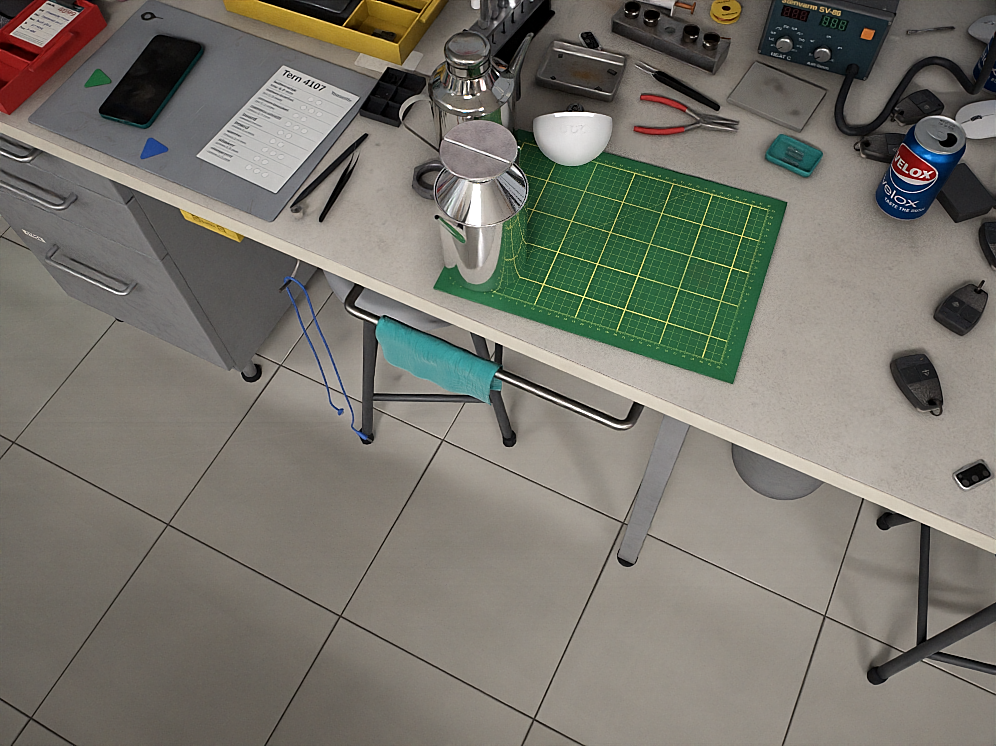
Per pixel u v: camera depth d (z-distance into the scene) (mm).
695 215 1057
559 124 1033
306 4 1255
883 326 979
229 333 1653
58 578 1663
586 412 1045
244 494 1735
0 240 2057
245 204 1083
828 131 1120
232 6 1246
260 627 1609
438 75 1036
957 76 1144
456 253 957
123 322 1937
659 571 1640
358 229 1063
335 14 1244
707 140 1118
